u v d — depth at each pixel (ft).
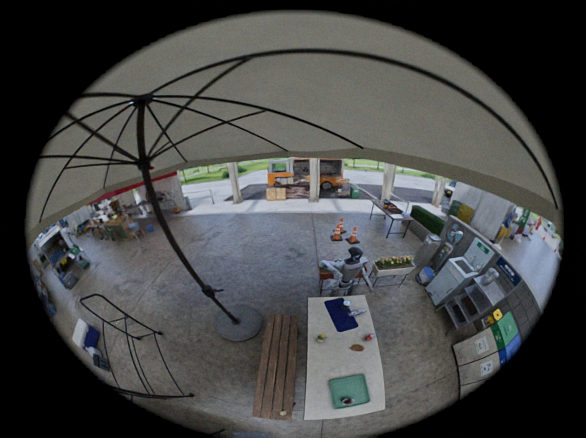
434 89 0.468
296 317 4.935
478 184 1.459
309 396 1.571
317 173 18.902
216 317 5.689
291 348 3.710
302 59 0.632
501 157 0.614
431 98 0.625
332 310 4.319
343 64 0.614
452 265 4.917
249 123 3.272
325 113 1.980
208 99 1.679
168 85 0.884
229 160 6.586
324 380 2.062
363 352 2.766
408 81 0.547
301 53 0.509
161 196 17.835
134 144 2.444
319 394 1.616
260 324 5.555
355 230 11.144
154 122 2.029
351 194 22.222
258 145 5.871
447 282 4.992
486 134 0.534
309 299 4.814
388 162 3.134
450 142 1.204
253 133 4.547
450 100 0.481
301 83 1.130
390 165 17.235
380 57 0.347
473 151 1.008
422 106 0.837
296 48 0.444
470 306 3.301
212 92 1.446
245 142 5.215
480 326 2.614
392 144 2.409
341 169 24.870
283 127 3.311
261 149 6.453
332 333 3.528
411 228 12.731
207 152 5.269
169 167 5.444
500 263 2.659
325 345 3.162
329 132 3.008
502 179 0.944
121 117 1.079
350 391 1.577
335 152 4.616
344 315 4.091
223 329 5.065
